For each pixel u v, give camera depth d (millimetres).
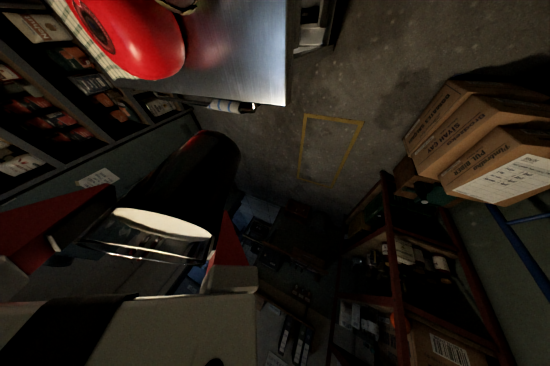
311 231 2284
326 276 1852
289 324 1383
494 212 538
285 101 272
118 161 1184
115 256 1698
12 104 845
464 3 526
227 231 86
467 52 603
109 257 1643
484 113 466
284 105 278
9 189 785
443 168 611
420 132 765
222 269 66
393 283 666
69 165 952
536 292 492
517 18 502
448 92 643
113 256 1678
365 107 921
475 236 728
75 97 1113
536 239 530
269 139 1506
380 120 938
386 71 756
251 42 223
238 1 193
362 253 1266
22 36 858
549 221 513
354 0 631
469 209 797
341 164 1342
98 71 1025
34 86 841
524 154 385
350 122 1029
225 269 67
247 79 271
